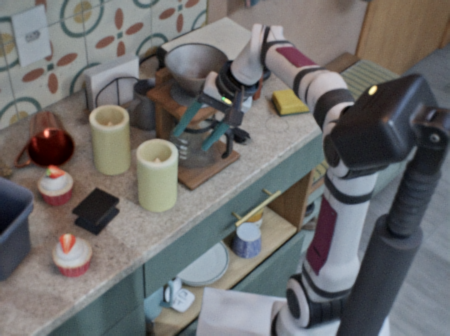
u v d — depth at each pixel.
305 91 0.794
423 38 3.096
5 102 1.334
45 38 1.311
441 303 2.165
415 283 2.220
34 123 1.286
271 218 1.845
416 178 0.598
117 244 1.160
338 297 0.868
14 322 1.031
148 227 1.194
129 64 1.389
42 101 1.412
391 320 2.103
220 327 1.224
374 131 0.553
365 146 0.569
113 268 1.121
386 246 0.660
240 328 1.225
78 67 1.439
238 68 0.972
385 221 0.680
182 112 1.172
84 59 1.440
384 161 0.566
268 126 1.432
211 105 1.032
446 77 3.158
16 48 1.276
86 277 1.103
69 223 1.190
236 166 1.330
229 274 1.690
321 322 0.912
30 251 1.137
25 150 1.313
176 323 1.571
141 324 1.336
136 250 1.153
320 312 0.900
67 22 1.344
